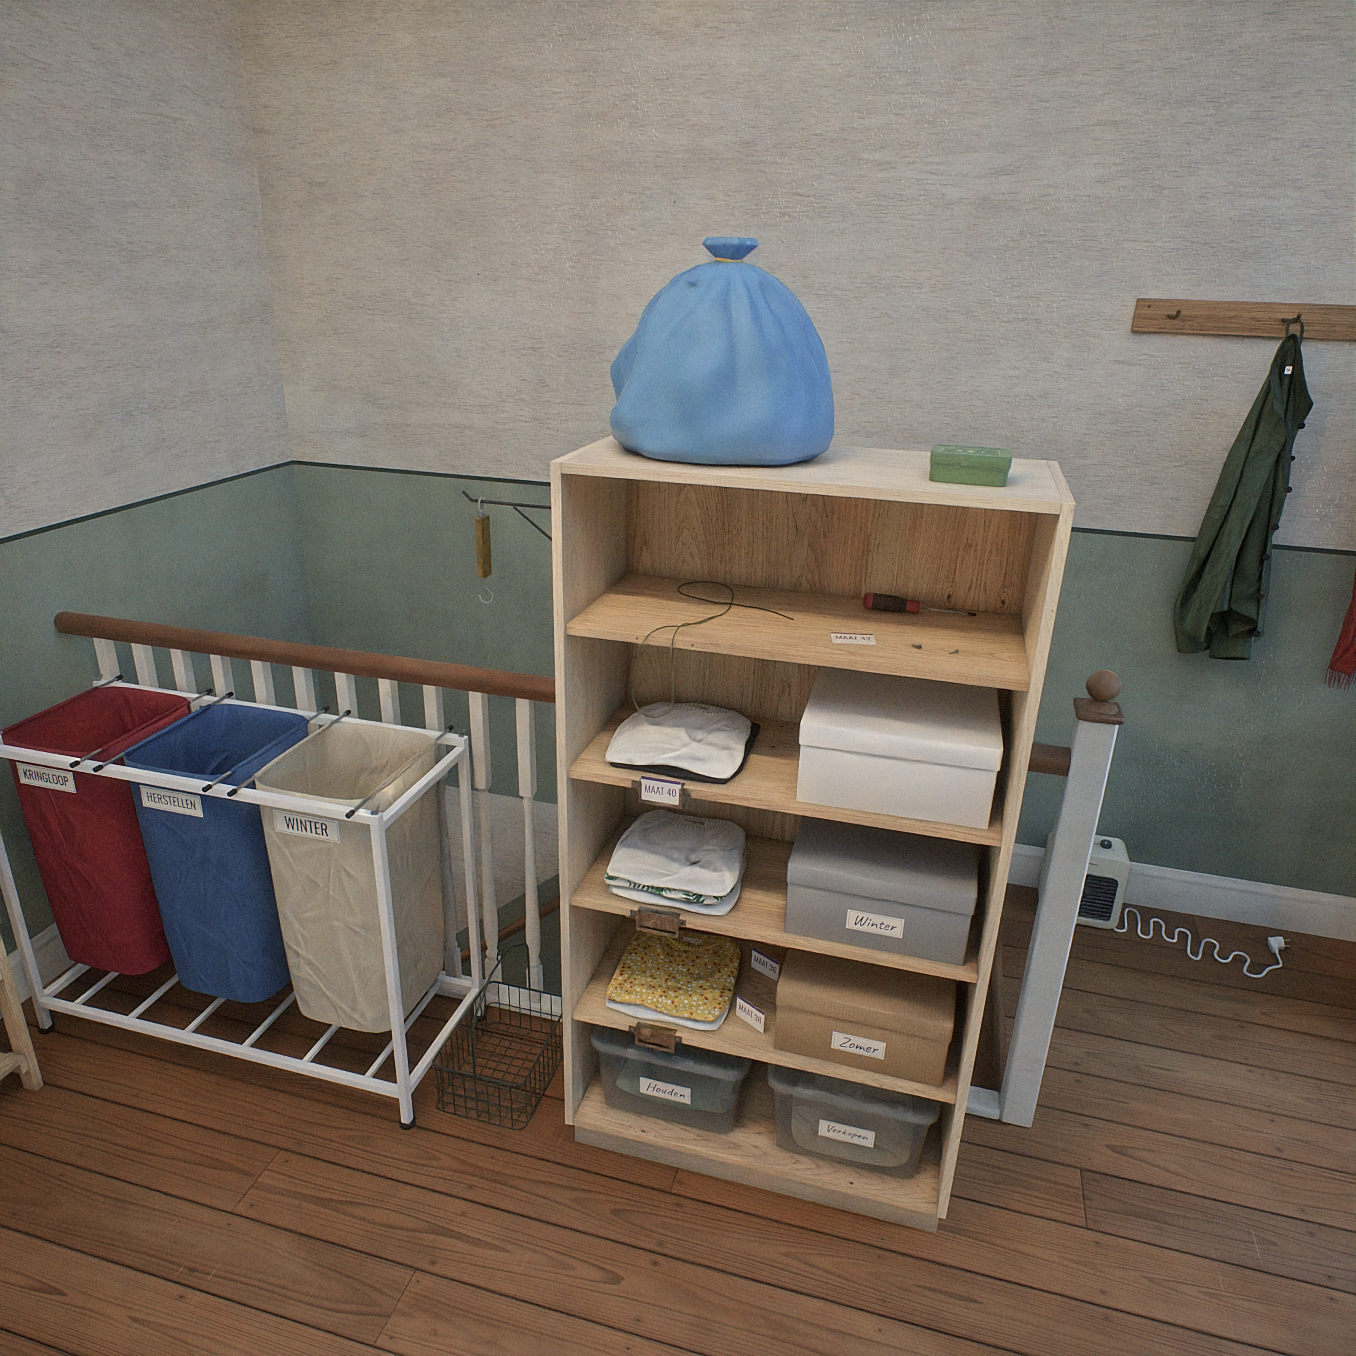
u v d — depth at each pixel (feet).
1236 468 7.983
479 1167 6.967
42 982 8.544
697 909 6.176
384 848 6.391
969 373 8.769
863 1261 6.382
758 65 8.345
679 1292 6.156
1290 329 7.954
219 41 9.178
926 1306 6.115
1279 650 8.906
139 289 8.659
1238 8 7.364
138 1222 6.501
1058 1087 7.800
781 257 8.841
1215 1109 7.635
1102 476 8.780
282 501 10.885
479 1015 8.301
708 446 5.114
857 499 6.006
